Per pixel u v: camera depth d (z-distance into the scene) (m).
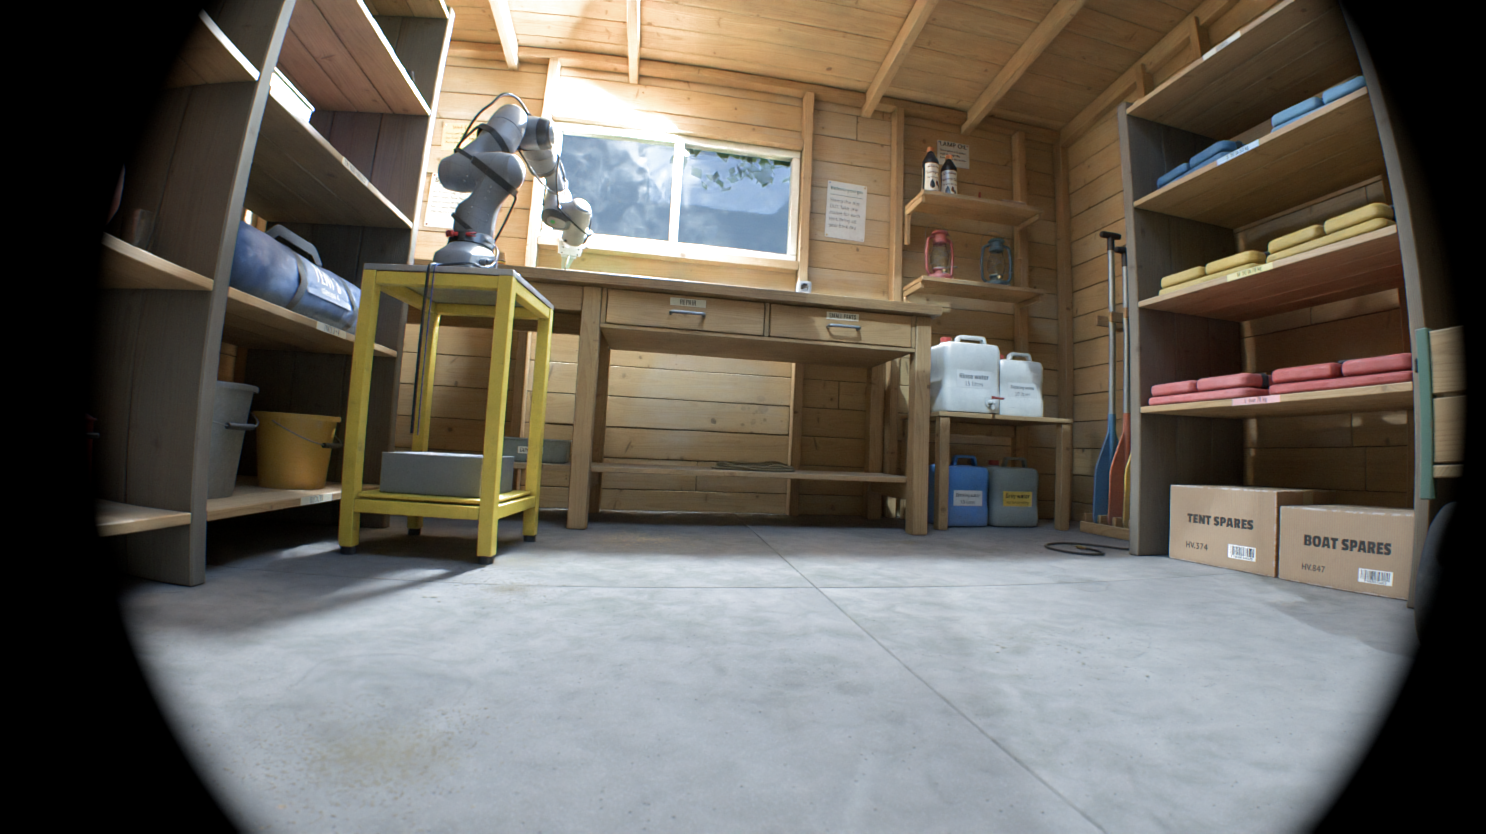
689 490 2.752
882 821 0.468
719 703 0.698
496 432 1.406
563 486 2.644
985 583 1.441
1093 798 0.493
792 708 0.693
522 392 2.572
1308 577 1.385
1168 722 0.645
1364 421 1.646
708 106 2.912
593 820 0.448
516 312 1.776
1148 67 2.558
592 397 2.080
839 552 1.816
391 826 0.402
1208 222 2.054
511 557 1.490
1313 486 1.811
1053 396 3.166
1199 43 2.234
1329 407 1.503
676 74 2.841
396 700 0.624
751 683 0.765
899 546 1.985
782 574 1.459
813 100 2.949
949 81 2.899
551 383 2.666
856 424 2.934
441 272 1.426
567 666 0.784
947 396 2.526
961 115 3.112
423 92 1.882
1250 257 1.581
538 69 2.759
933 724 0.658
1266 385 1.547
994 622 1.093
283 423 1.417
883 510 2.904
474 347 2.612
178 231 0.944
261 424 1.414
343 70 1.594
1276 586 1.379
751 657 0.864
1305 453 1.850
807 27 2.584
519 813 0.446
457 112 2.668
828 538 2.098
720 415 2.805
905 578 1.472
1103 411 2.883
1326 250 1.310
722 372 2.824
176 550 0.907
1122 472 2.454
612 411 2.709
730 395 2.821
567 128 2.736
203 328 0.946
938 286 2.842
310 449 1.464
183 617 0.756
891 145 3.082
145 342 0.919
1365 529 1.244
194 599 0.850
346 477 1.359
